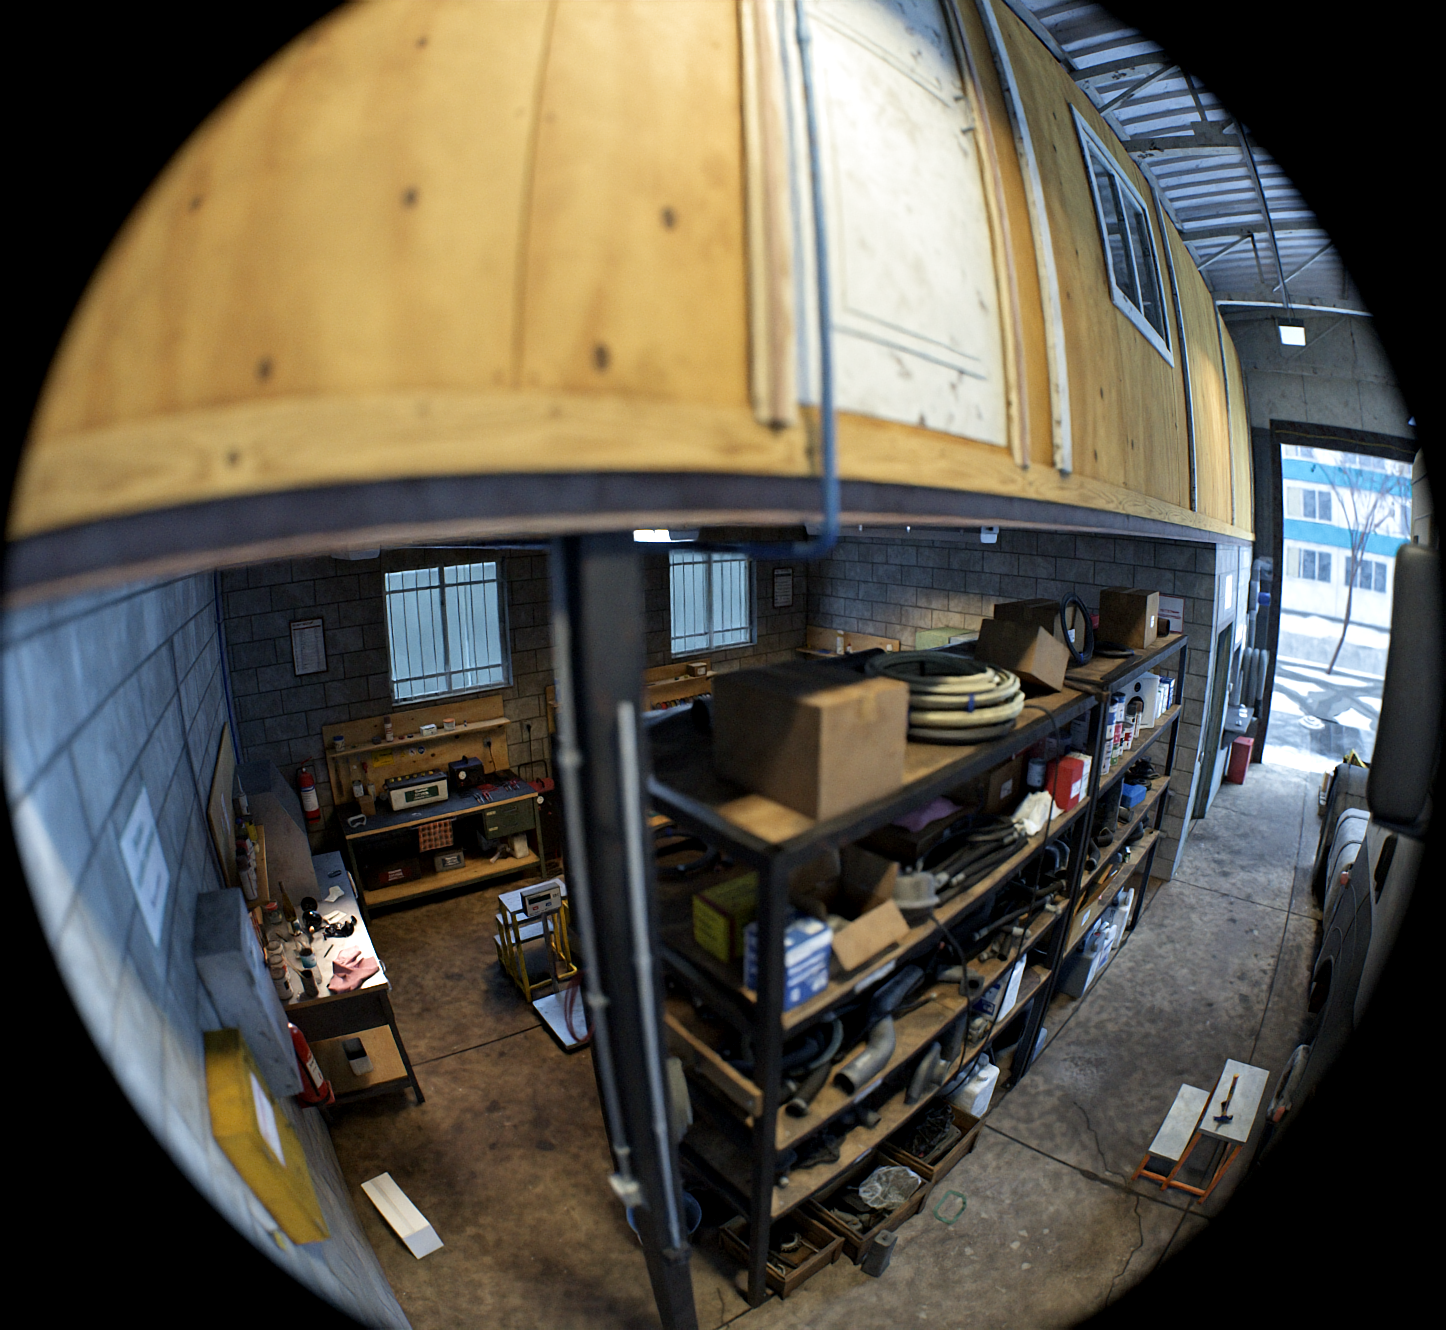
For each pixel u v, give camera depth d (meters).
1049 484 1.757
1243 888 4.305
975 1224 2.076
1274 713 8.976
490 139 0.694
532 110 0.718
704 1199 2.432
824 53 1.040
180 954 1.149
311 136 0.531
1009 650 2.364
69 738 0.716
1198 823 5.682
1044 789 2.557
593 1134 2.839
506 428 0.795
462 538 5.348
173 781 1.609
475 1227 2.096
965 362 1.435
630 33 0.770
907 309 1.272
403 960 4.198
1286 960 3.184
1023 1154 2.445
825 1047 1.923
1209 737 5.667
